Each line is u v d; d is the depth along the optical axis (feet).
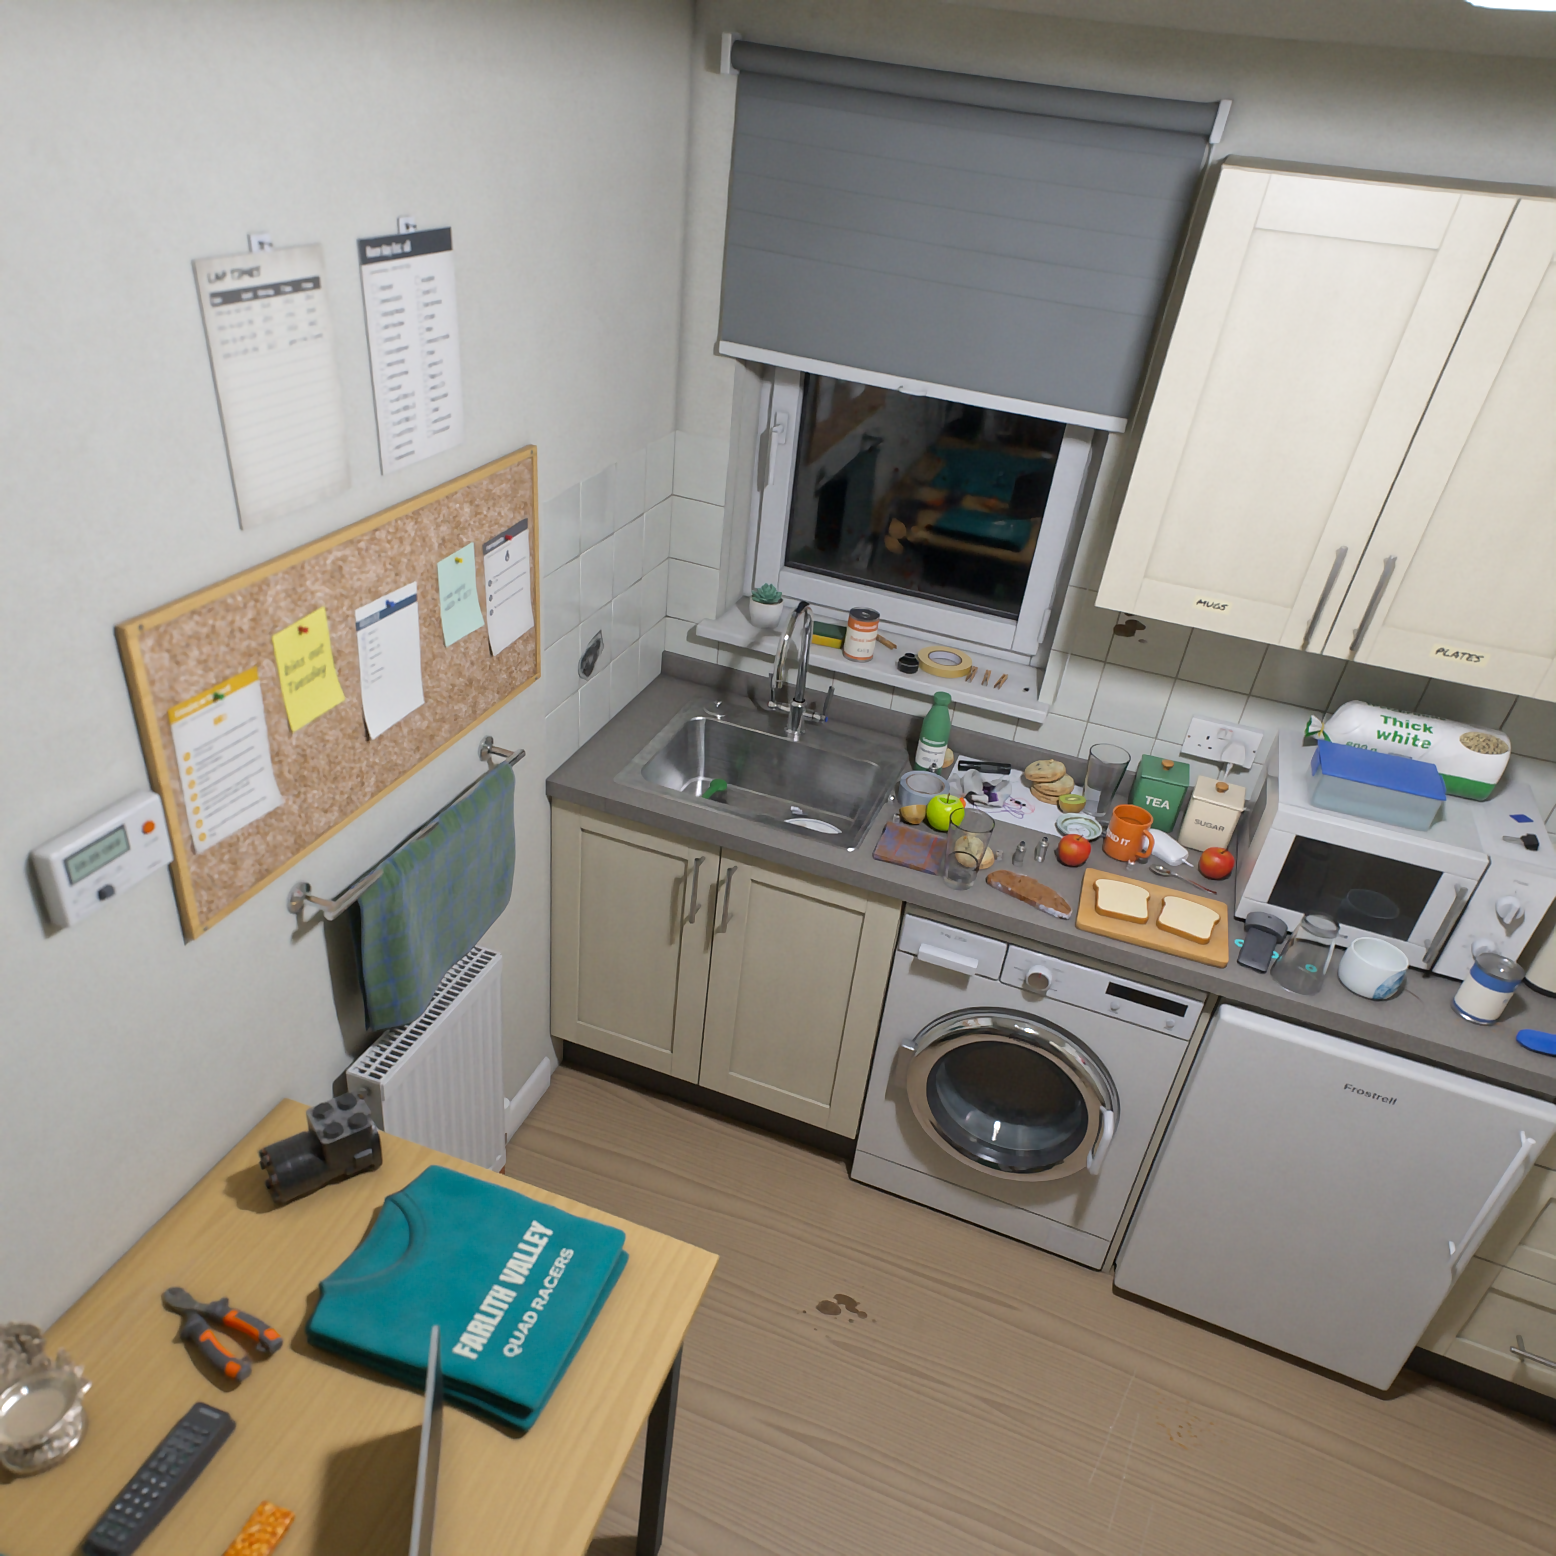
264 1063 6.033
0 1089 4.555
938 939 7.861
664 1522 7.168
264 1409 4.973
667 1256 5.728
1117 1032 7.776
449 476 6.144
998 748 9.081
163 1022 5.256
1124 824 8.022
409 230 5.374
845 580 9.535
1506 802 7.626
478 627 6.663
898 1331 8.340
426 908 6.545
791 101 7.418
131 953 4.959
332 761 5.788
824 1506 7.344
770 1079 9.075
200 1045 5.531
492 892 7.257
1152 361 7.396
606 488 7.892
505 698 7.233
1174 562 7.030
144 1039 5.178
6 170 3.680
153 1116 5.379
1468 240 5.881
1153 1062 7.801
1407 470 6.412
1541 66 6.343
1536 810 7.580
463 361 6.009
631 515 8.380
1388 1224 7.625
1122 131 6.952
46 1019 4.653
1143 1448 7.900
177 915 5.142
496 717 7.290
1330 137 6.715
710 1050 9.096
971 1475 7.605
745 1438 7.614
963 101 7.020
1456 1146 7.185
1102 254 7.255
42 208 3.804
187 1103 5.568
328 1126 5.703
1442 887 7.176
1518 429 6.205
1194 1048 7.701
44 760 4.306
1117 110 6.787
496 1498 4.777
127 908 4.866
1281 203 6.028
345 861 6.189
